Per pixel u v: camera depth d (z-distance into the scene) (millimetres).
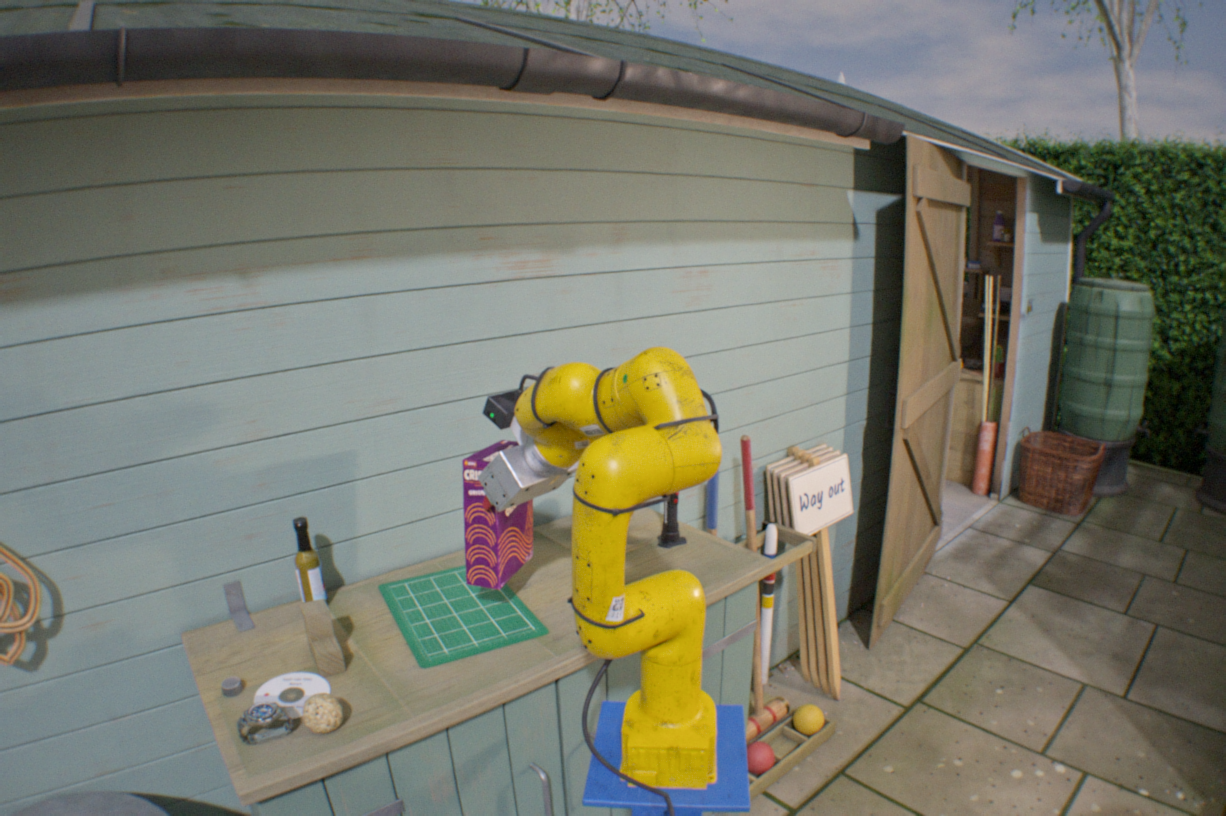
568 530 1525
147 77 733
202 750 1123
